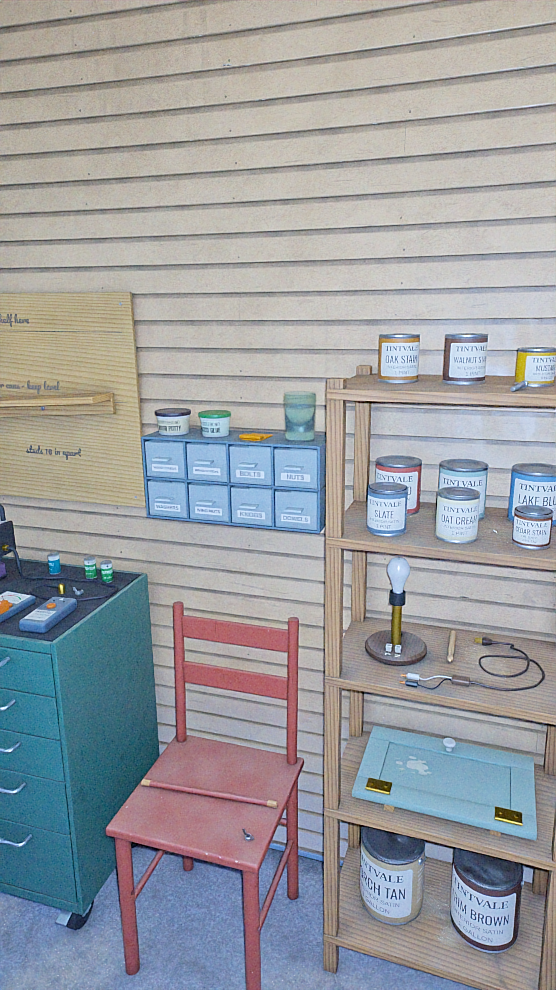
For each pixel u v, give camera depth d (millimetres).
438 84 1439
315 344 1661
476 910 1660
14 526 2123
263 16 1504
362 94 1488
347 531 1463
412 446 1658
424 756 1751
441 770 1699
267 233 1632
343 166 1538
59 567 1972
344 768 1757
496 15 1374
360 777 1669
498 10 1371
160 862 2097
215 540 1903
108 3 1600
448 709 1819
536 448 1572
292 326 1673
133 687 1939
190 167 1640
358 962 1782
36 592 1845
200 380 1789
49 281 1846
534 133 1404
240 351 1734
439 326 1565
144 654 1986
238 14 1520
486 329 1535
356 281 1591
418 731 1873
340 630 1489
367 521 1458
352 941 1707
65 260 1811
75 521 2039
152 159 1667
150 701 2047
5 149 1778
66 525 2051
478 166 1453
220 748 1910
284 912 1924
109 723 1827
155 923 1897
